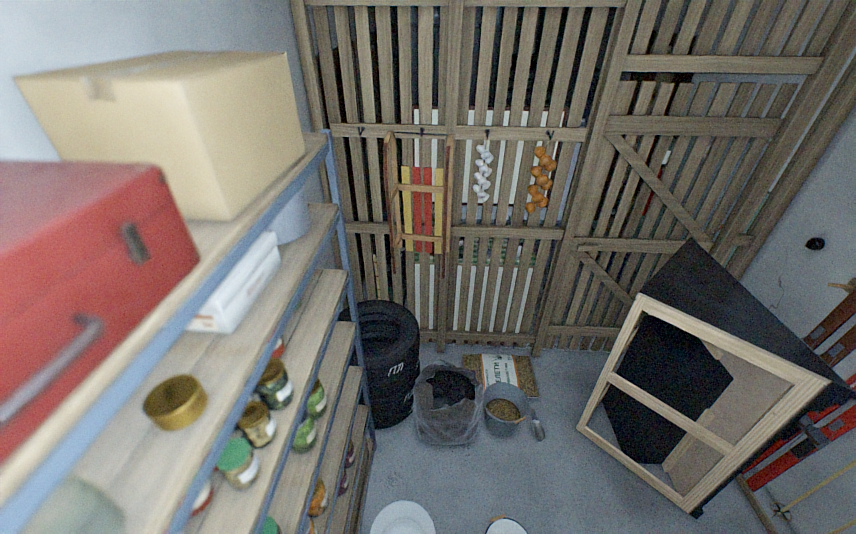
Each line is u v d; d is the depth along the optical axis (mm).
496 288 2670
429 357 2922
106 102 572
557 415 2514
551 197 2174
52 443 358
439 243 2310
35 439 345
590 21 1657
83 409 388
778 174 2135
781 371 1426
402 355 2065
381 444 2343
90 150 624
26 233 342
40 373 319
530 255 2427
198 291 558
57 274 362
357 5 1638
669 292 1725
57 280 362
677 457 2107
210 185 643
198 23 1041
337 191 1257
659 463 2243
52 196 407
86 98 571
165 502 526
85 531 497
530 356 2935
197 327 789
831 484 1791
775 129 1868
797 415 1446
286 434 924
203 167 623
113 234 422
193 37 1023
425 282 2613
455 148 2033
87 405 393
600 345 2903
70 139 615
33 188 425
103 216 409
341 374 1436
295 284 946
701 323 1575
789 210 2059
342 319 2280
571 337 2891
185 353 749
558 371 2816
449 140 1758
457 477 2182
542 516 2017
